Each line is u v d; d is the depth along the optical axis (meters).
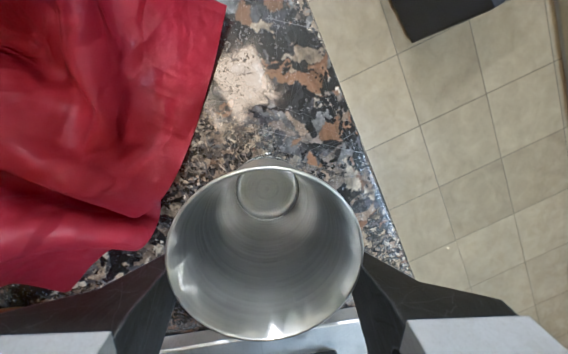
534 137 1.194
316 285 0.123
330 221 0.128
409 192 1.206
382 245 0.213
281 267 0.143
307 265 0.136
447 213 1.254
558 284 1.435
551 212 1.309
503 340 0.065
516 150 1.203
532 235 1.334
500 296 1.418
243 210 0.184
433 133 1.144
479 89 1.113
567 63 1.105
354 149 0.190
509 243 1.333
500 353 0.061
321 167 0.192
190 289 0.107
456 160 1.187
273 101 0.176
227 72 0.169
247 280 0.133
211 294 0.115
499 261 1.357
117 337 0.065
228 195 0.163
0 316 0.068
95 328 0.066
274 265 0.145
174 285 0.099
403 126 1.123
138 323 0.076
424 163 1.176
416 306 0.077
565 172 1.257
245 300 0.123
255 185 0.184
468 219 1.274
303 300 0.121
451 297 0.081
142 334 0.078
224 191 0.149
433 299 0.080
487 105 1.134
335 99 0.180
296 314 0.117
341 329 0.211
